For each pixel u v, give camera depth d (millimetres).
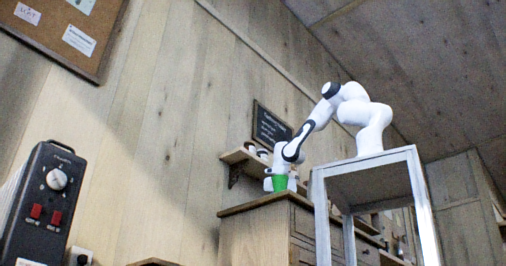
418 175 1261
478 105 4630
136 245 1590
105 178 1585
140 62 1960
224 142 2270
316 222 1359
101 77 1710
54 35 1588
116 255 1502
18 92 1398
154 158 1827
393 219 3991
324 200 1388
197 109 2184
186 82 2187
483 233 4793
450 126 5023
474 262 4719
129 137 1753
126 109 1792
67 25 1658
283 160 2138
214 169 2127
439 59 4074
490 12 3500
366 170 1382
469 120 4886
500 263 4480
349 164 1412
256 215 1783
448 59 4060
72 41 1653
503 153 5449
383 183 1548
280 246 1611
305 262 1645
